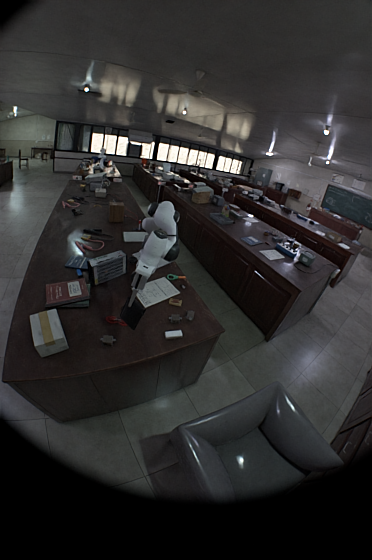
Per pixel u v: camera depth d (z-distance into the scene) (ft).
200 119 18.497
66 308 2.890
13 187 13.905
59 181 19.128
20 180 16.237
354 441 1.849
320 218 23.942
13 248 7.006
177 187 13.853
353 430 2.284
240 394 4.284
